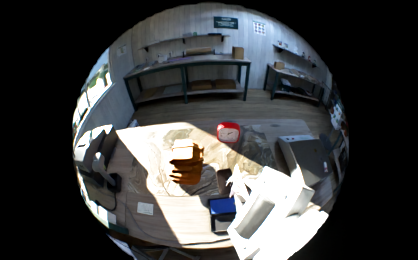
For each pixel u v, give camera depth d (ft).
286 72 6.980
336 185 3.708
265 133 2.394
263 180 0.529
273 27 4.879
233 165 1.974
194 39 6.412
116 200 1.509
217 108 7.909
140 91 8.836
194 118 7.341
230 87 8.128
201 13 4.499
